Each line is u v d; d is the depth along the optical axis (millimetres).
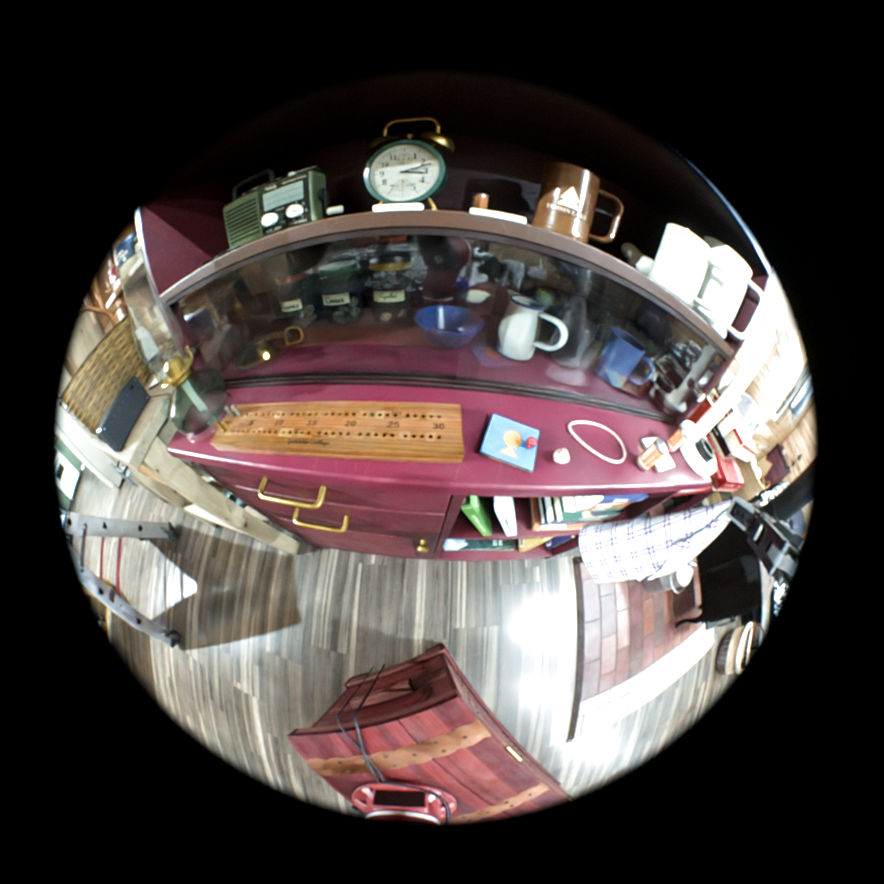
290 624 637
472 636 687
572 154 115
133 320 261
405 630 693
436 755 151
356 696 327
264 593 689
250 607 634
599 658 559
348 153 164
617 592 740
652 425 313
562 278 379
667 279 155
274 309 446
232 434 228
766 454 793
